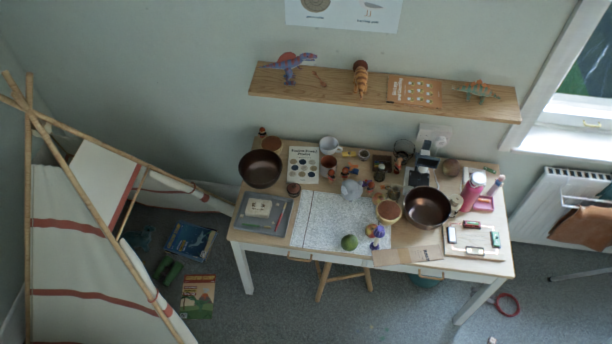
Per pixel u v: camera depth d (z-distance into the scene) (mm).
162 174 2002
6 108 2013
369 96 1684
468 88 1624
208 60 1859
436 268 1771
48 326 2149
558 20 1457
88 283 1920
